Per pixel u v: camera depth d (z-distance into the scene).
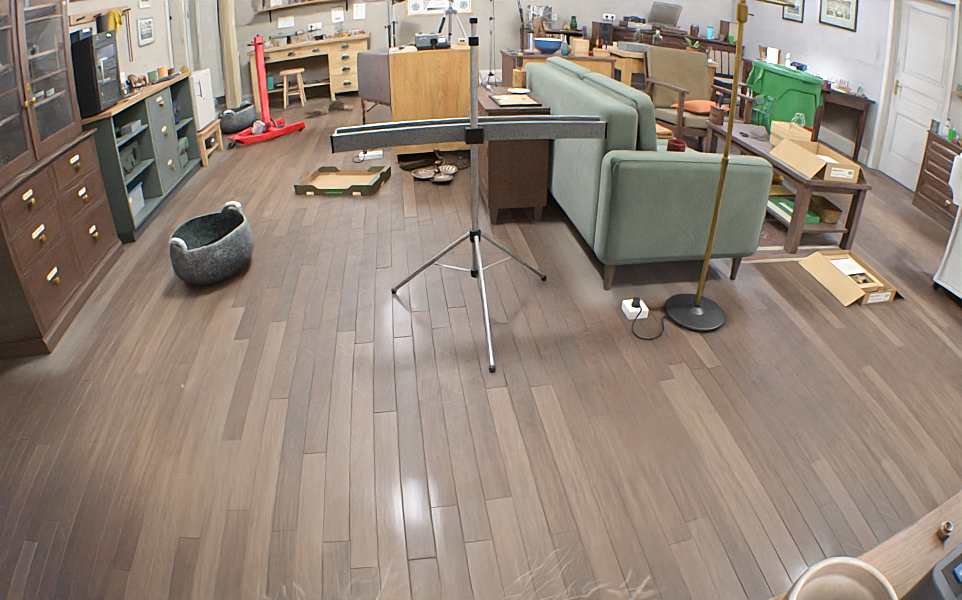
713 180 1.930
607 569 1.168
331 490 1.364
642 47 3.872
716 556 1.169
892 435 1.442
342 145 1.651
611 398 1.676
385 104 4.070
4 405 1.490
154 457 1.399
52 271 1.853
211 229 2.466
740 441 1.495
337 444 1.506
